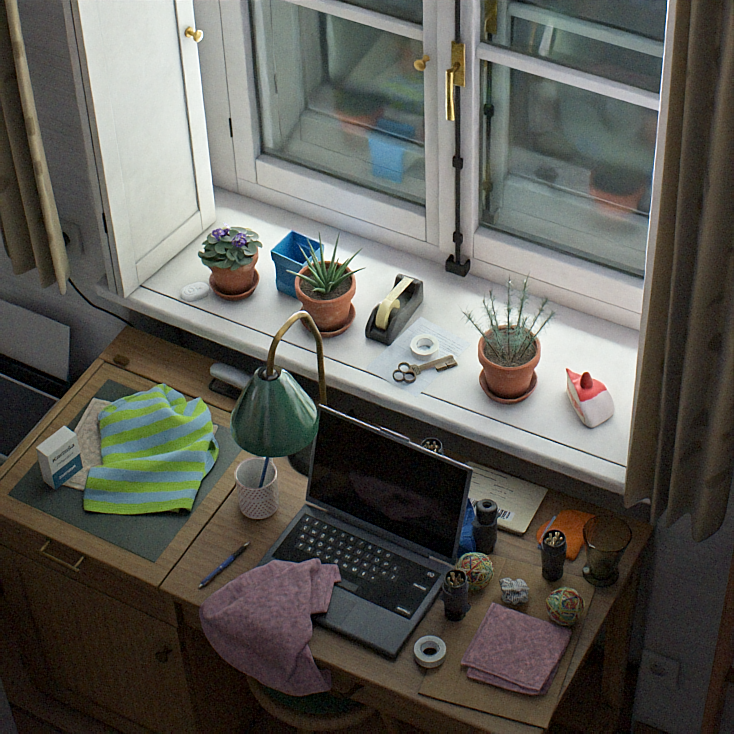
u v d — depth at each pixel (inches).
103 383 144.06
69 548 130.82
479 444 147.70
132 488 134.09
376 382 136.67
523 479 135.28
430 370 137.57
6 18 127.64
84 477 135.79
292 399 124.85
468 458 137.11
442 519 127.14
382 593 126.11
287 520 132.49
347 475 130.33
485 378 136.20
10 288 155.65
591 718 142.19
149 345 147.49
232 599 125.93
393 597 125.80
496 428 132.64
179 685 135.77
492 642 122.32
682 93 103.05
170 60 138.98
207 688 138.64
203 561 129.44
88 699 145.82
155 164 141.93
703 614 134.67
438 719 121.55
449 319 142.01
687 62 99.52
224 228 144.33
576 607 122.82
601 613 124.99
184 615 130.36
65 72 135.49
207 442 136.80
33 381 153.73
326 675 123.95
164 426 136.69
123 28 132.74
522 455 131.44
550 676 120.23
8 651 156.63
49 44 134.61
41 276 141.10
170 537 131.24
